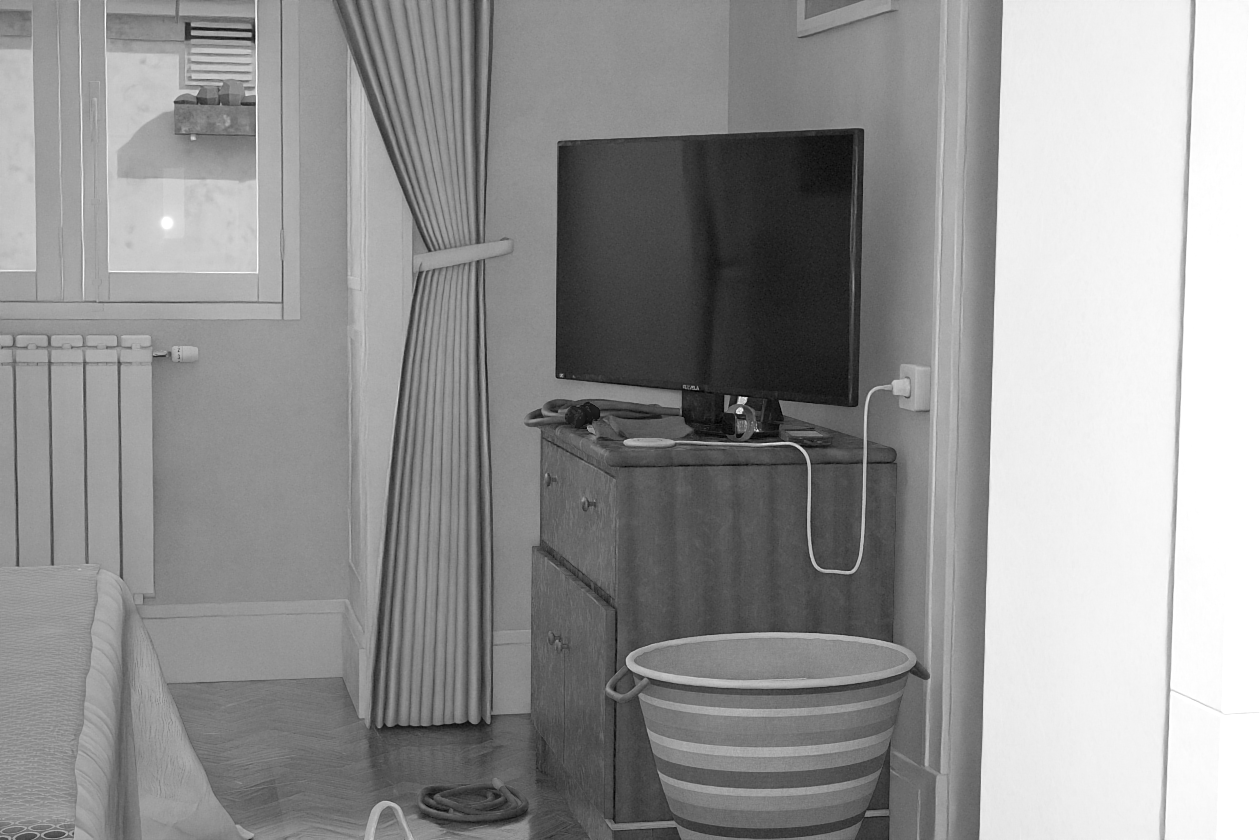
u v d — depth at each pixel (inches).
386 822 164.48
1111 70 35.45
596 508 156.68
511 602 201.59
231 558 214.71
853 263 152.19
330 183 213.29
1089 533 36.46
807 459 150.86
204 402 212.58
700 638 147.56
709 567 150.94
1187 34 32.81
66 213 207.78
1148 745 34.35
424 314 191.82
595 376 175.50
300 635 216.36
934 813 146.49
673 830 152.26
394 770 180.35
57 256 207.76
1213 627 28.61
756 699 133.63
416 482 193.33
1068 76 37.13
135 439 206.63
